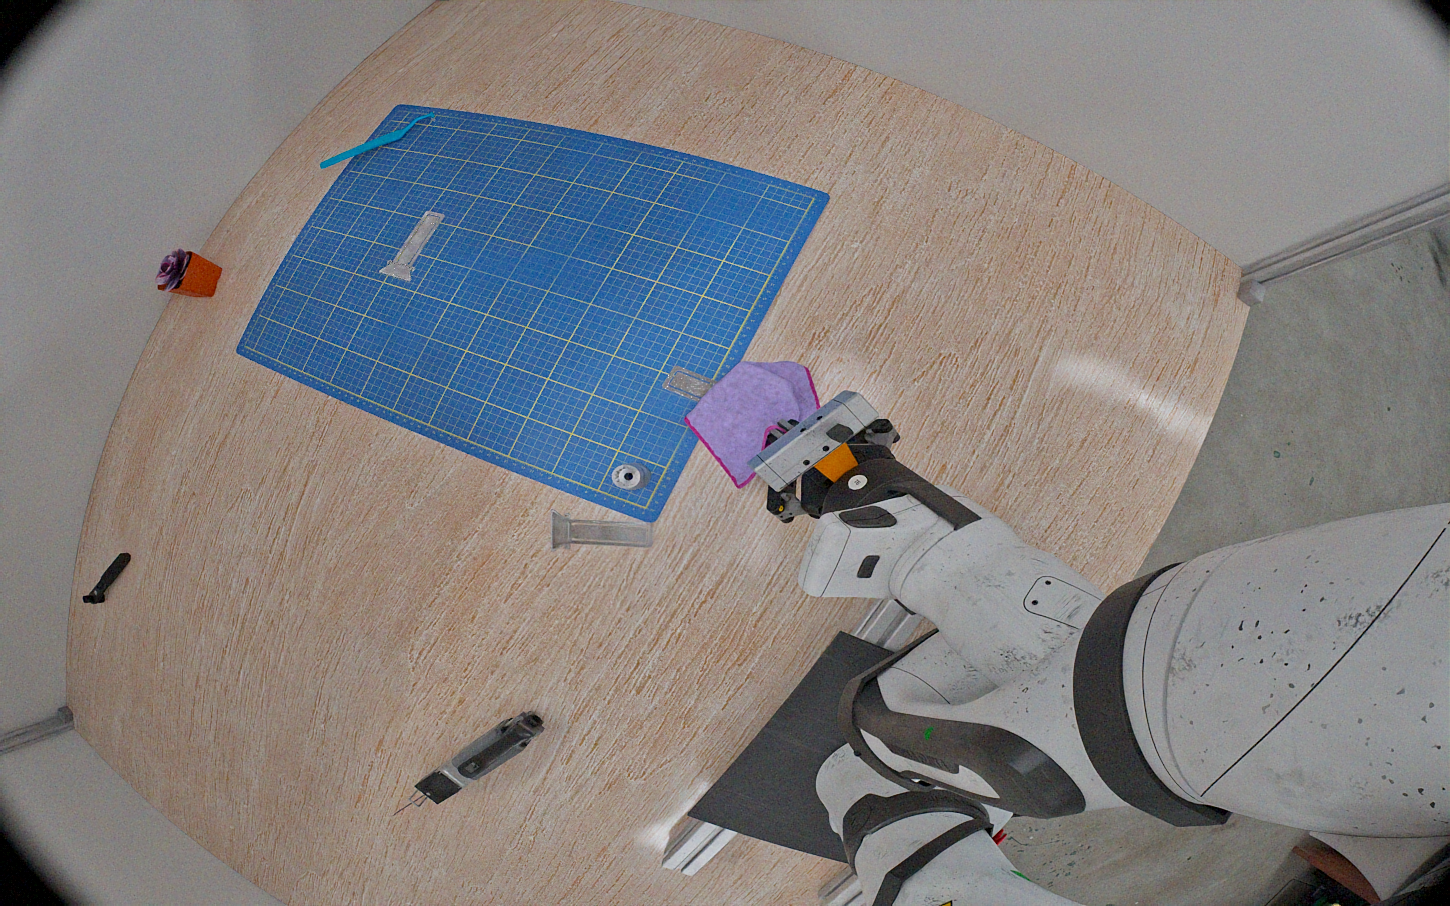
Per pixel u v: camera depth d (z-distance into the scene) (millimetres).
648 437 558
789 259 567
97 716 539
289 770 541
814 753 500
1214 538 1382
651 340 563
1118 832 1333
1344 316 1417
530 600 554
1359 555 83
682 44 585
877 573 340
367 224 571
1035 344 566
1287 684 83
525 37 588
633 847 539
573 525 556
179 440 562
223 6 322
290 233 575
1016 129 575
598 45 586
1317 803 65
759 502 558
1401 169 262
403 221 571
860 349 565
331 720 546
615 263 567
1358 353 1410
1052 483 559
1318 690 74
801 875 536
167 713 543
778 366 552
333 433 562
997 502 558
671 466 557
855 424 376
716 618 553
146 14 241
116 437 563
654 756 546
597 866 537
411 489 559
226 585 553
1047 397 563
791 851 539
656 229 569
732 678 550
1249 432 1396
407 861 535
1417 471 1388
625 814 541
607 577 555
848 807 419
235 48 391
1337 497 1385
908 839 331
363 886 531
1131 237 572
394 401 561
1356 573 80
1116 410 562
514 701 548
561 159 573
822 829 495
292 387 565
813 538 331
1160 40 327
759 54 584
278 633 551
